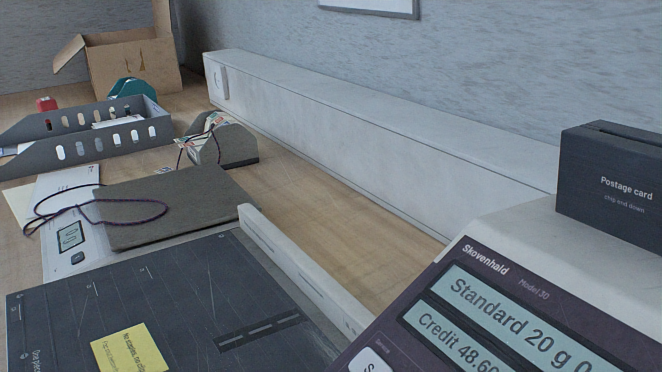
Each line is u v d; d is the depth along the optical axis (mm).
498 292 288
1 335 637
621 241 299
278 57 1358
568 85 650
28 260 796
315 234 802
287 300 523
